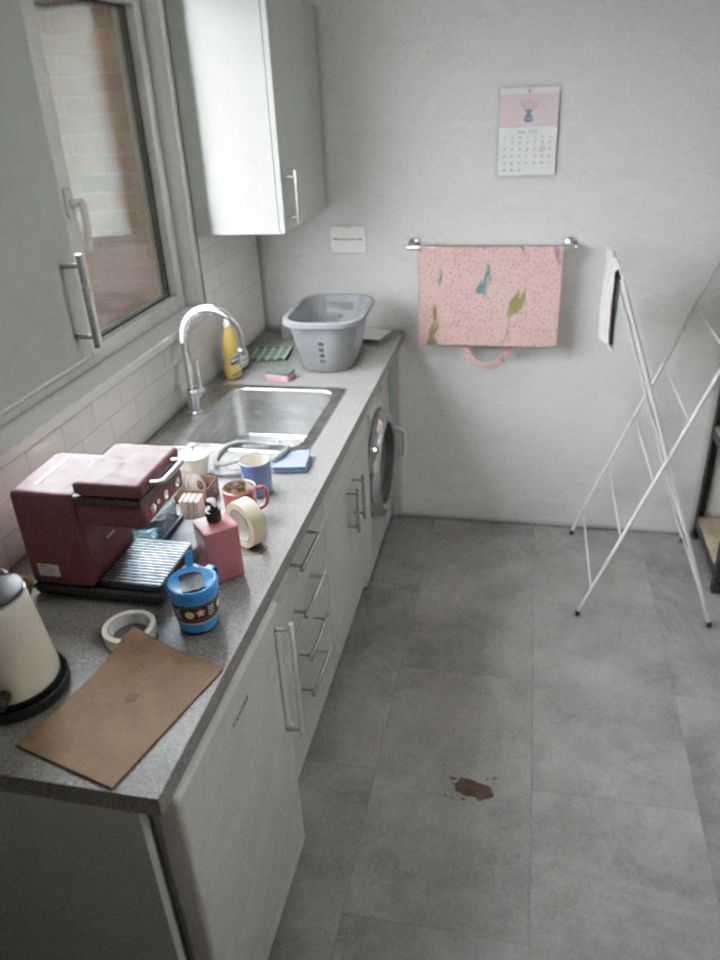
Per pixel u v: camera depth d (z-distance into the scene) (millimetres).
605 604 2973
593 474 3356
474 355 3214
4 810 1239
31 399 1861
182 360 2537
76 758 1211
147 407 2316
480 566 3244
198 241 2606
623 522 3436
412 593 3094
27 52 1198
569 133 2750
